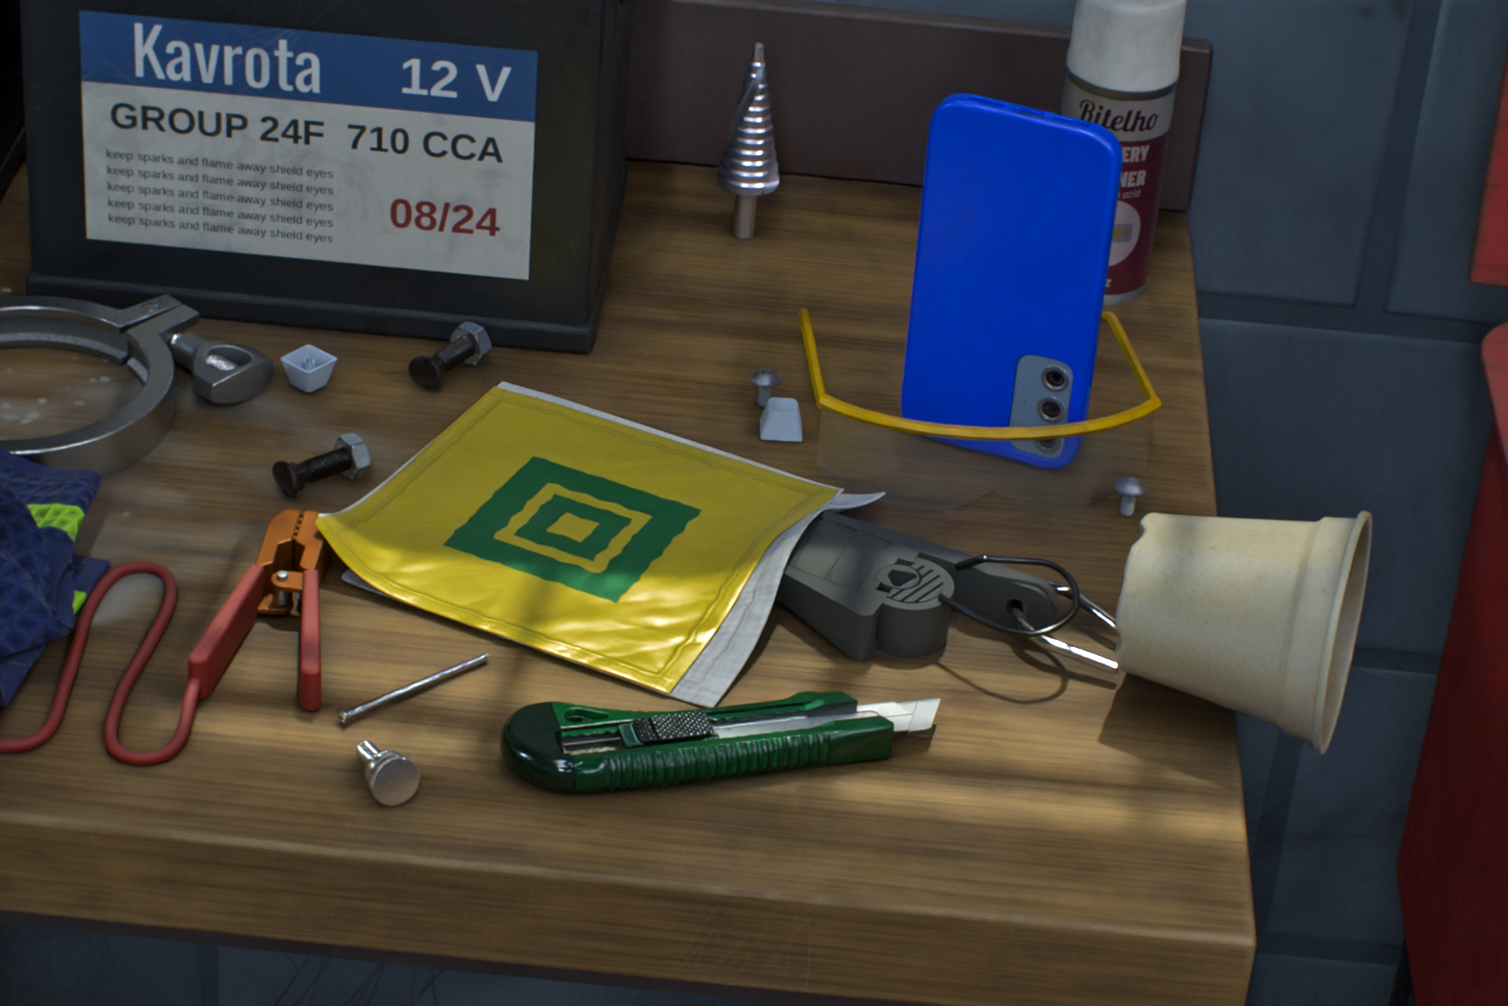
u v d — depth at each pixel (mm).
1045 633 1308
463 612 1334
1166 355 1555
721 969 1224
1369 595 1816
